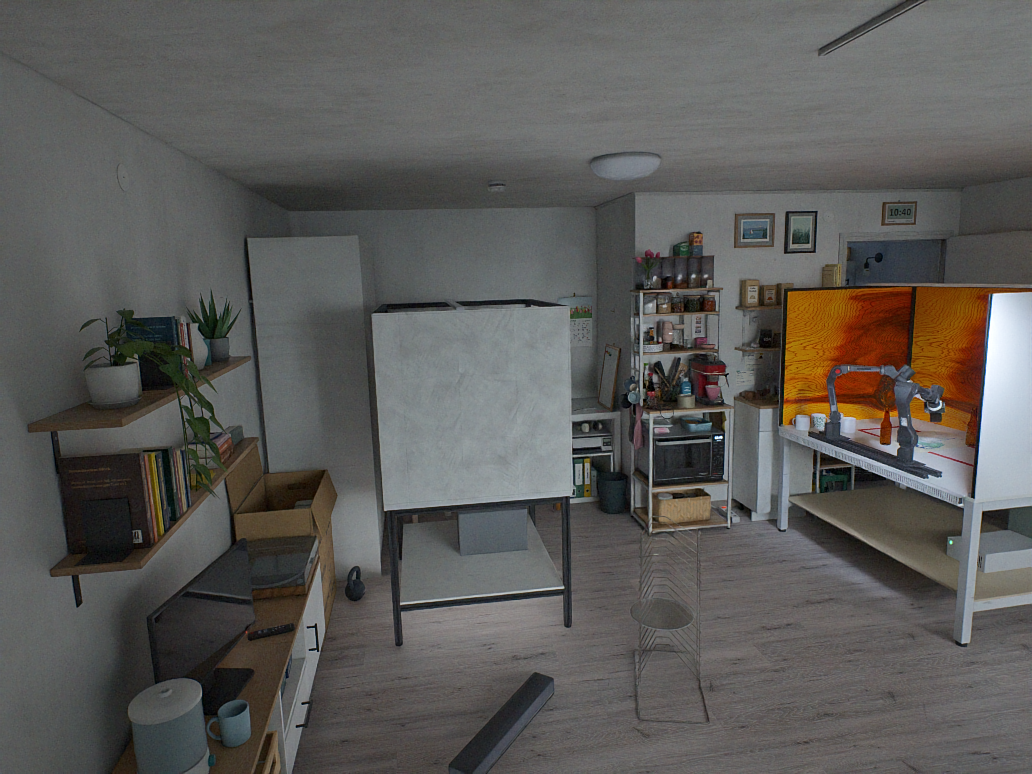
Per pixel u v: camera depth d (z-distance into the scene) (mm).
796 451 4618
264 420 3764
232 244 3421
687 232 4639
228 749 1834
